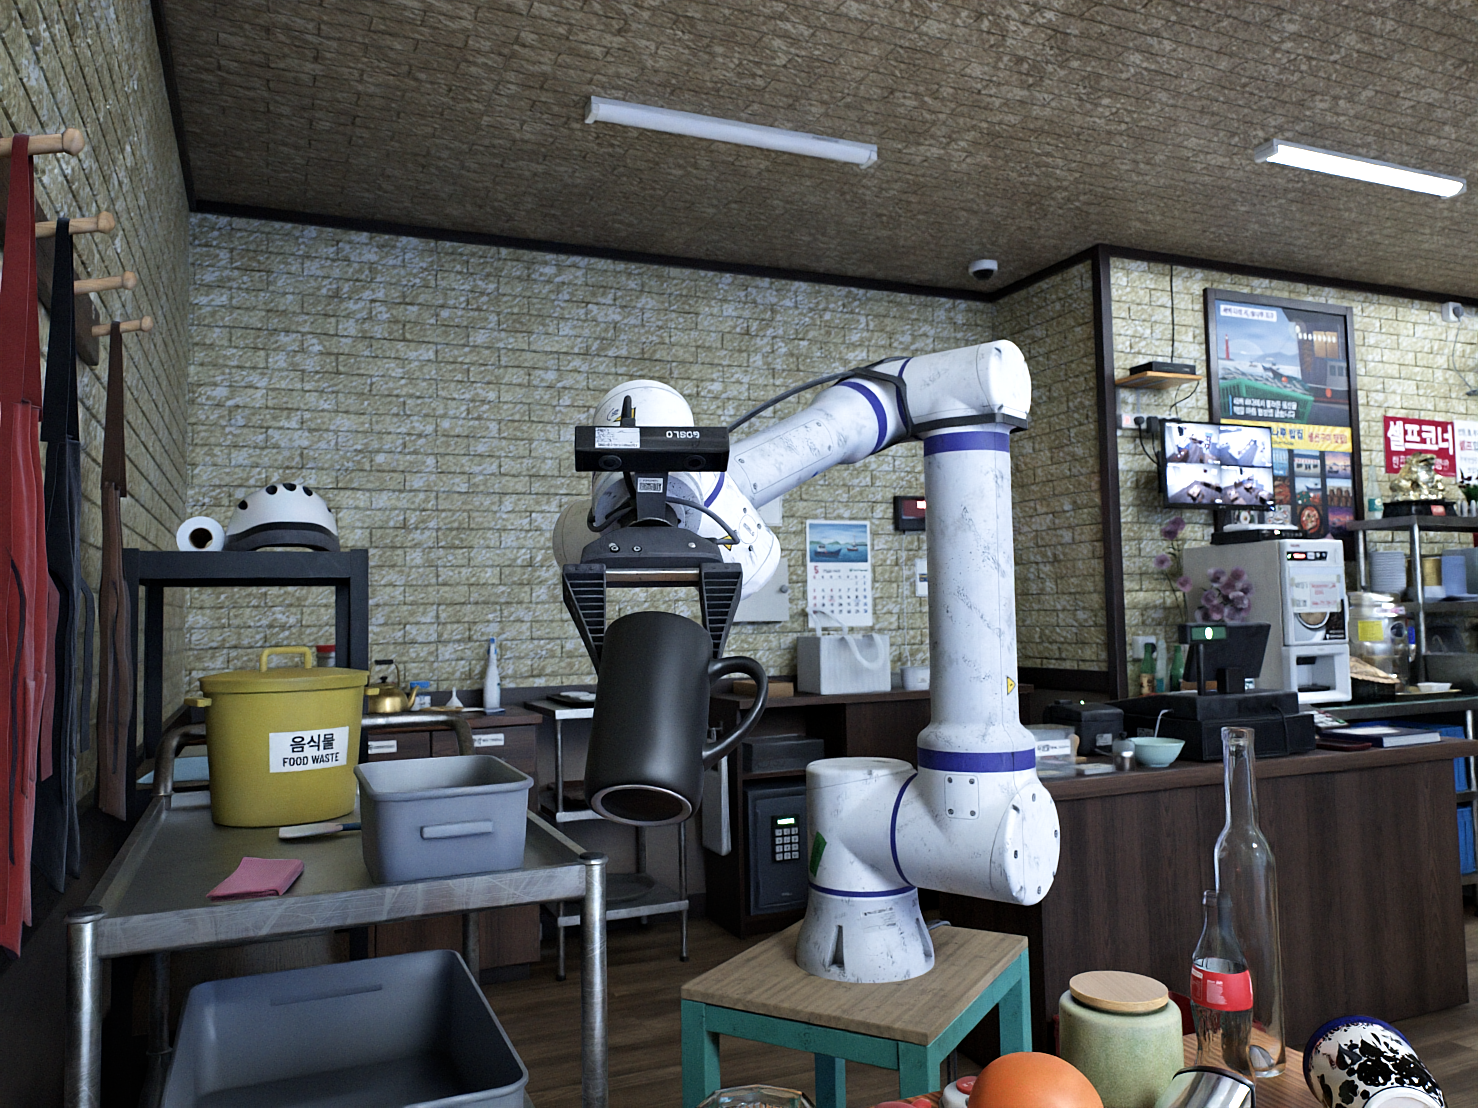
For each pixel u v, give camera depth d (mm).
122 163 1976
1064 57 2809
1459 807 4010
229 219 3679
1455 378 5068
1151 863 2672
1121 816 2645
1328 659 3836
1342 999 2896
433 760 1228
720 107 3045
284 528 1916
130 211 2109
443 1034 1520
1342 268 4634
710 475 1036
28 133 1208
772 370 4459
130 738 1719
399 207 3732
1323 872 2900
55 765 1066
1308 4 2586
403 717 1720
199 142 3200
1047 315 4554
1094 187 3682
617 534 900
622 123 3036
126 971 1696
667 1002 3253
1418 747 3046
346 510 3764
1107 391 4207
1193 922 2712
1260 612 3819
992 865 1375
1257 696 2927
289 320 3731
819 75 2876
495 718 3428
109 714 1499
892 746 4137
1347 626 4168
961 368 1455
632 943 3847
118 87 1918
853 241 4167
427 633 3843
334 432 3767
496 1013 3192
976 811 1400
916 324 4743
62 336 1116
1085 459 4340
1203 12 2610
